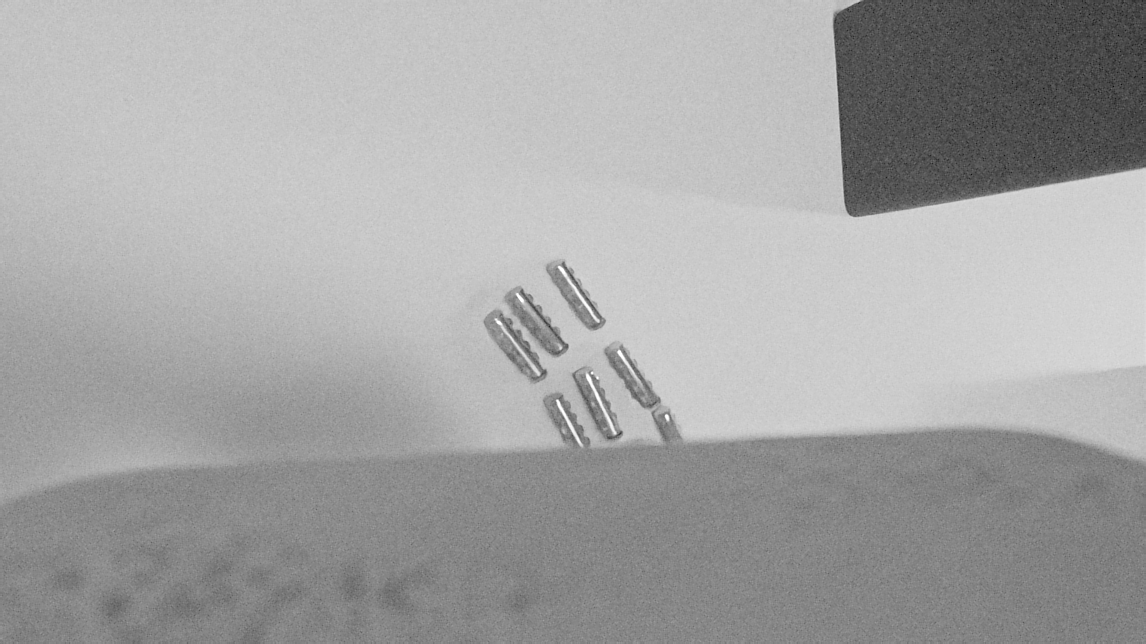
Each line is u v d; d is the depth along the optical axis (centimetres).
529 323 25.5
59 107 20.5
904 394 34.0
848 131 32.1
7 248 20.0
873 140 31.1
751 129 30.5
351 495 5.4
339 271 23.6
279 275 22.8
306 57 23.3
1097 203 40.3
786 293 31.2
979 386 36.1
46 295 20.3
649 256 28.4
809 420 31.6
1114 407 40.7
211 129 22.1
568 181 27.0
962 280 35.7
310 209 23.2
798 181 31.5
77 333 20.6
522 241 26.2
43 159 20.3
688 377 29.1
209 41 22.1
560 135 26.9
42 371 20.2
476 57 25.6
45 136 20.4
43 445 20.2
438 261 24.9
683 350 29.0
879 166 30.9
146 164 21.4
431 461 6.4
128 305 21.1
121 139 21.1
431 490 5.4
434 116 24.9
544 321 25.9
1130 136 23.0
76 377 20.6
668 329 28.7
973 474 5.0
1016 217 37.5
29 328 20.1
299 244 23.1
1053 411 38.5
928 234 34.8
